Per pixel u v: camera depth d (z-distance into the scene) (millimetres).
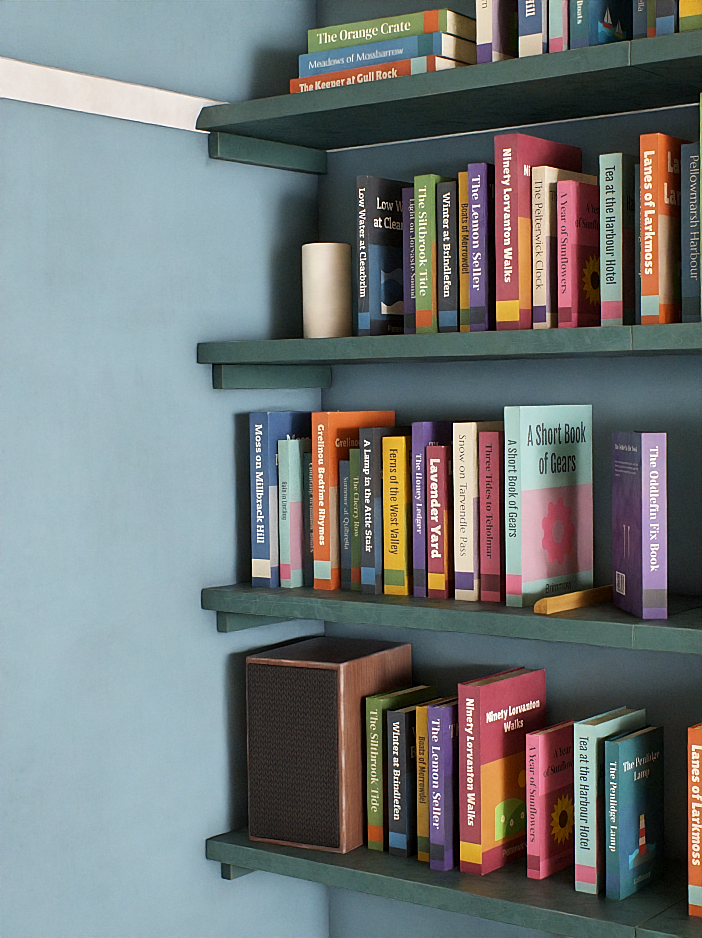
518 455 1960
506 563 1976
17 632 1942
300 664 2148
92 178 2028
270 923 2328
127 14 2072
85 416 2025
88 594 2034
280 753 2162
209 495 2210
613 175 1889
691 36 1738
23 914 1957
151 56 2108
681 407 2056
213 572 2219
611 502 2122
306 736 2141
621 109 2059
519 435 1958
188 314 2171
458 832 2071
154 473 2124
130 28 2077
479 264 1986
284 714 2156
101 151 2040
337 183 2367
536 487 1989
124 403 2079
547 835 2020
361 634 2376
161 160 2126
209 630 2214
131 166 2082
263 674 2169
